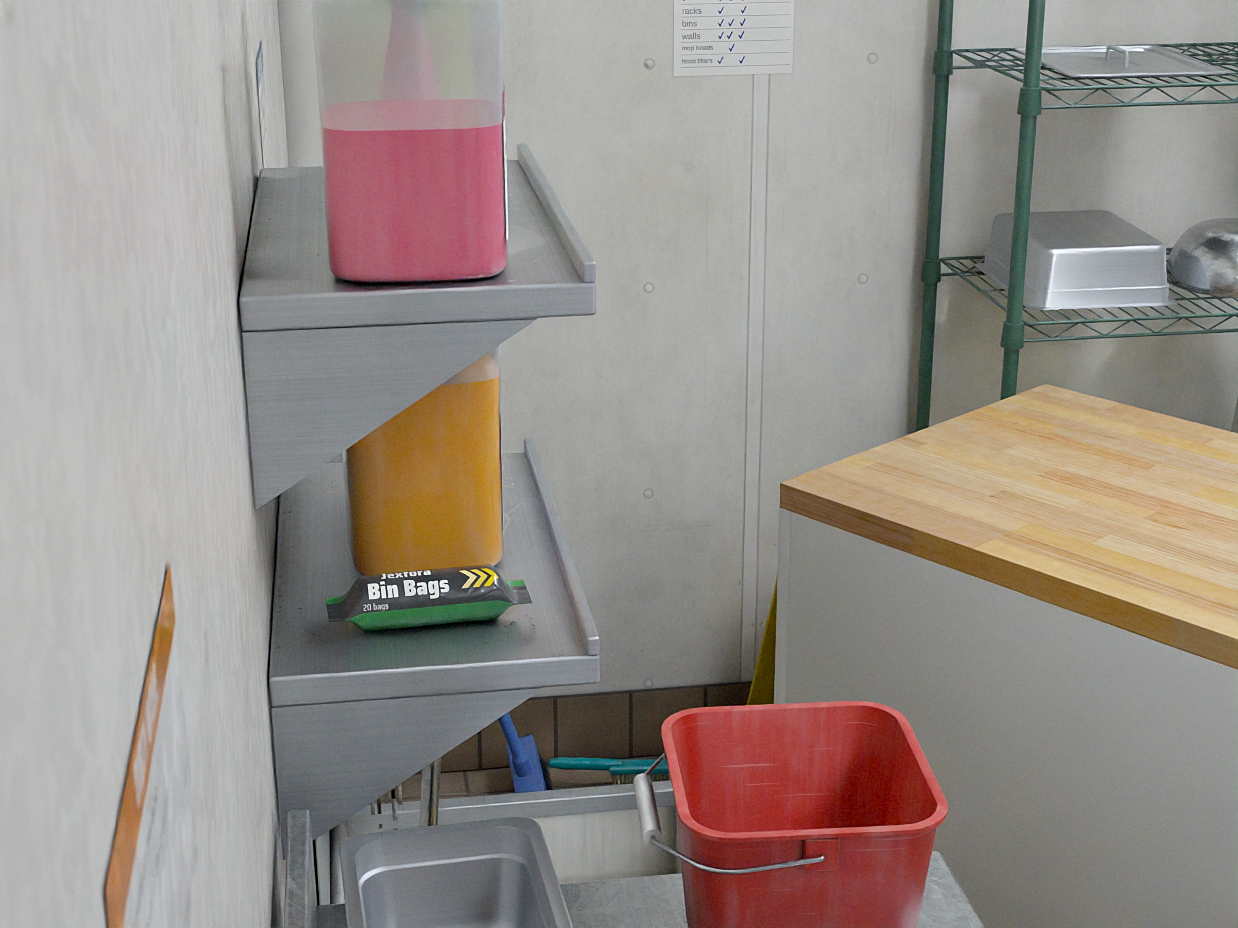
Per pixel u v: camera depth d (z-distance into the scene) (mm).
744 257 3380
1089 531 2389
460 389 1767
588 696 3637
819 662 2592
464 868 1606
